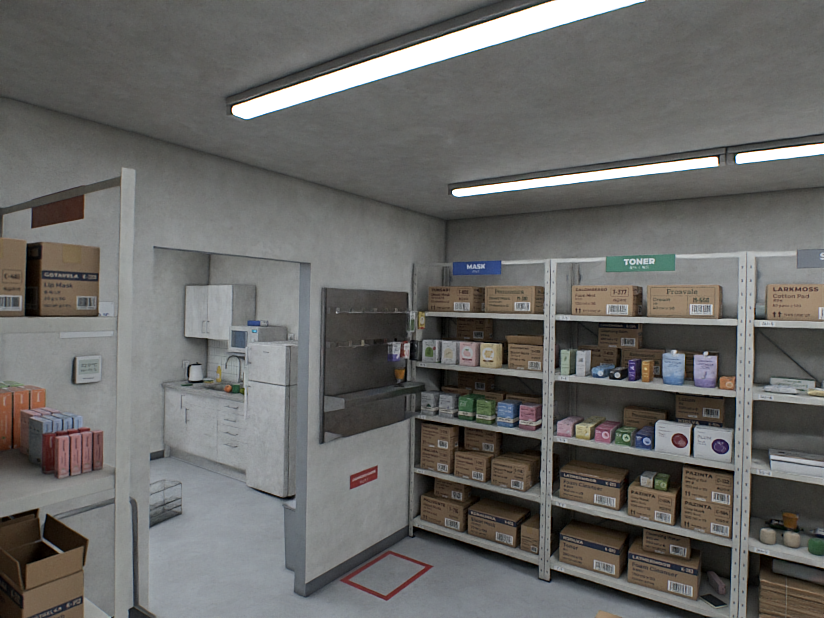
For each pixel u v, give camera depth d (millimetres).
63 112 2064
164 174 2434
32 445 1372
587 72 1641
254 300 5974
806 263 2674
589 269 3820
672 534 3144
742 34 1386
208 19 1369
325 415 3313
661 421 3166
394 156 2619
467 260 4408
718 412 3149
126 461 1316
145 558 2380
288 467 4822
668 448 3071
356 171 2927
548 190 3305
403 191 3419
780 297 2790
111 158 2235
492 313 3721
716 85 1708
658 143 2324
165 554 3721
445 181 3123
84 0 1284
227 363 6279
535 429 3584
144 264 2363
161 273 6012
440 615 3057
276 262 5802
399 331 3956
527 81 1717
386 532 3891
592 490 3367
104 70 1681
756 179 2908
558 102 1887
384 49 1472
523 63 1590
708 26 1353
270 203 2953
